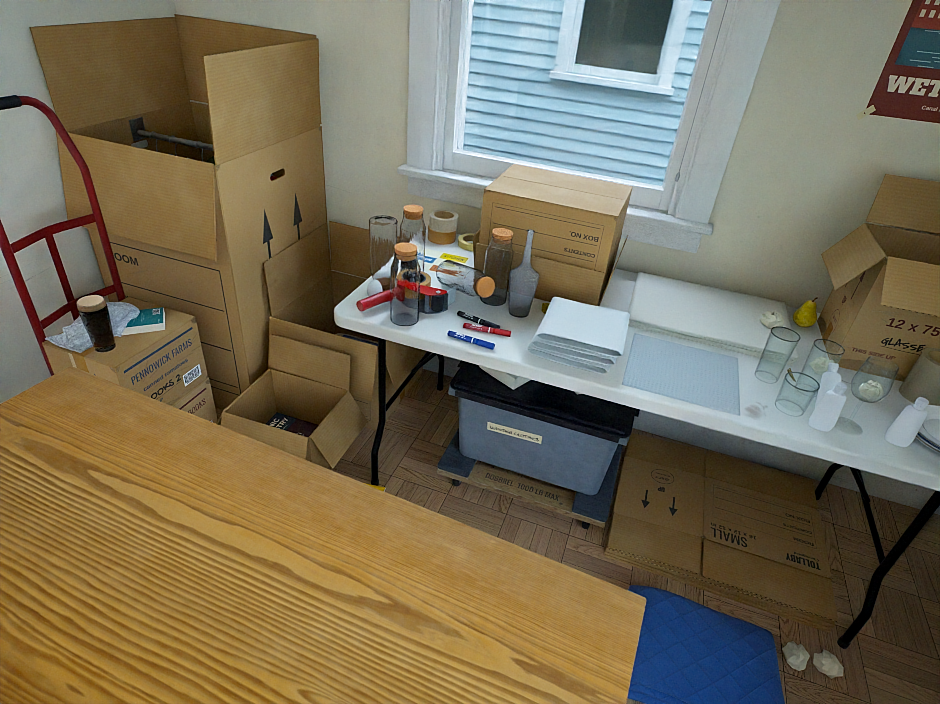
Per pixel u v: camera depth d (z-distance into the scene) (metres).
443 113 2.183
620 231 1.973
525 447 2.002
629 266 2.235
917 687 1.726
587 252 1.797
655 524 2.073
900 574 2.053
